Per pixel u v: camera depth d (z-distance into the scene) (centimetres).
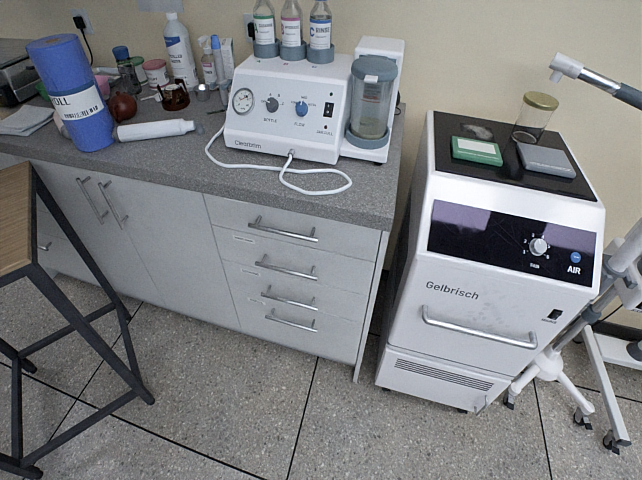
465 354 93.2
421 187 82.1
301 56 83.8
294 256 91.1
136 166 80.5
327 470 111.6
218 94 110.5
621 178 101.3
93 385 130.4
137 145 87.6
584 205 68.0
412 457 114.1
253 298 112.5
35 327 148.1
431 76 100.0
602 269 68.5
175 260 111.6
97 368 135.4
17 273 68.1
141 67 114.5
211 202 86.5
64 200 108.3
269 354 141.3
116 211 103.1
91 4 115.6
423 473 110.6
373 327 150.4
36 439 115.7
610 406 114.4
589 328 136.8
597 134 95.4
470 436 118.4
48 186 105.6
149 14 112.3
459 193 73.2
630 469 108.9
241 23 106.0
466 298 77.9
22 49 109.8
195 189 79.1
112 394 128.2
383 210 68.9
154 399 126.3
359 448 116.4
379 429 120.7
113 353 100.2
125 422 121.1
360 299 95.1
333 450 116.0
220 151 84.9
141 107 104.5
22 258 67.5
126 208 100.1
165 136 89.6
